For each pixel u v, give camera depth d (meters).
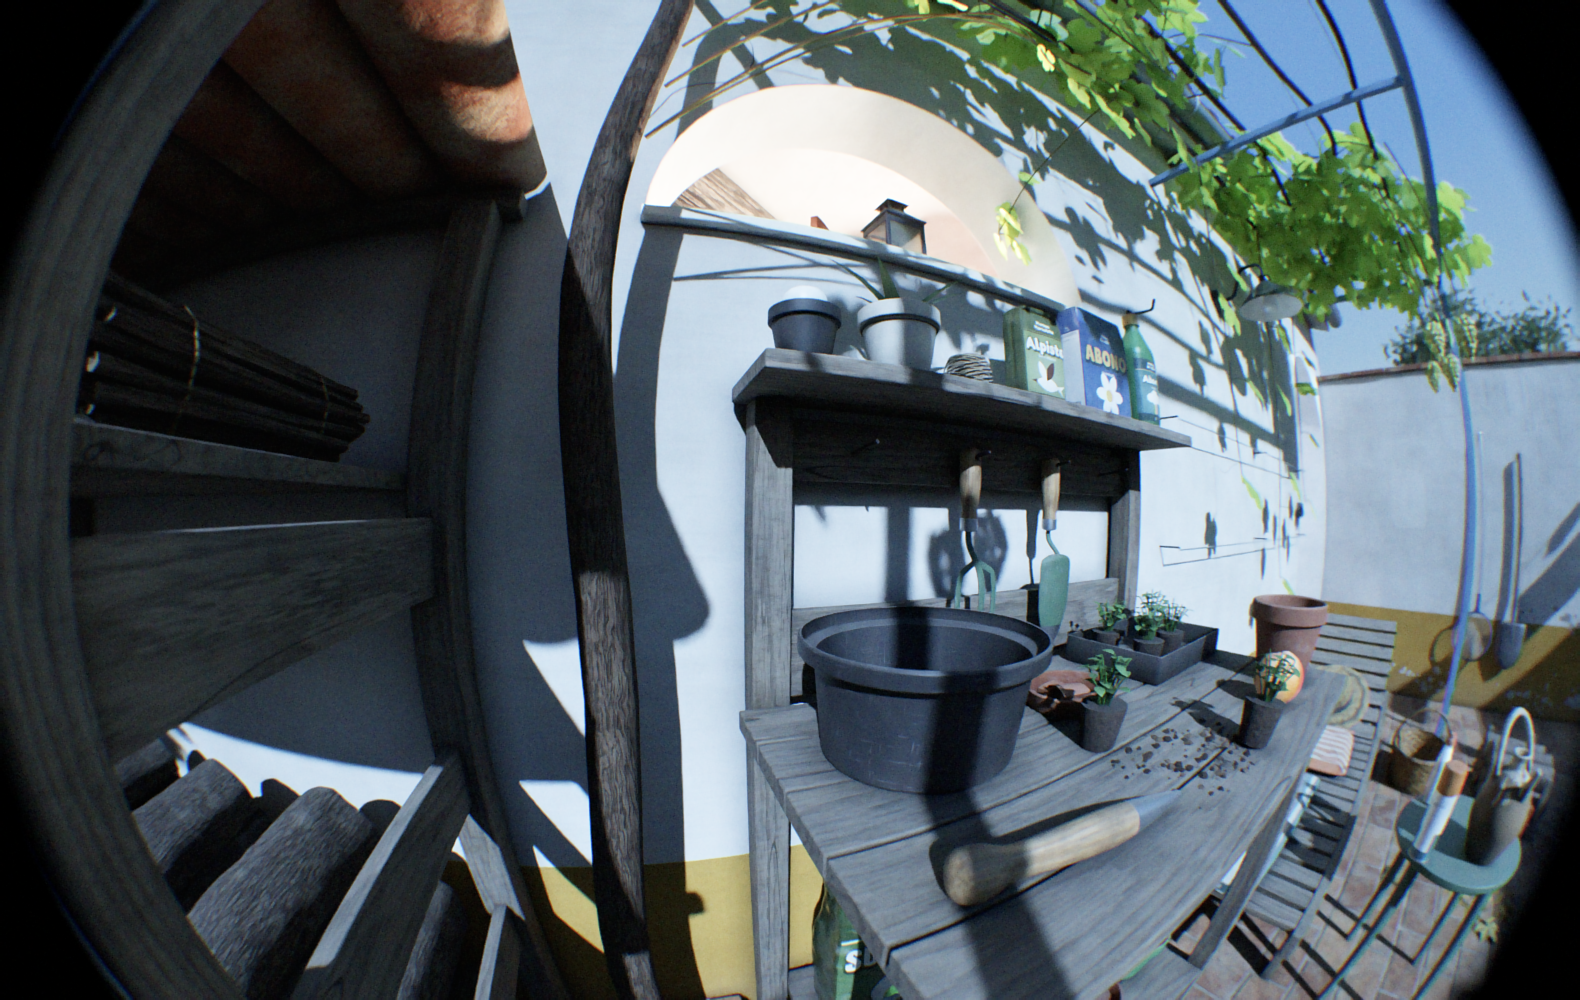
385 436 0.467
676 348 0.594
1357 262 0.786
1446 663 0.819
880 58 0.692
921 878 0.258
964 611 0.565
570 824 0.551
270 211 0.298
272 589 0.168
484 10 0.172
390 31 0.135
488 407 0.516
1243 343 1.233
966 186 0.898
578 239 0.390
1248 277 1.339
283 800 0.374
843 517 0.675
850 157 1.402
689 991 0.602
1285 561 1.436
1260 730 0.307
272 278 0.366
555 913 0.533
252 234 0.303
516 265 0.516
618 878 0.408
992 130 0.784
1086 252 0.870
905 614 0.592
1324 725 0.308
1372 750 0.650
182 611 0.089
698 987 0.608
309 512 0.426
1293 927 0.314
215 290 0.312
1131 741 0.413
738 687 0.630
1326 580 1.844
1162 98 0.830
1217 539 1.096
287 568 0.185
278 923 0.138
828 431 0.620
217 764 0.261
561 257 0.536
